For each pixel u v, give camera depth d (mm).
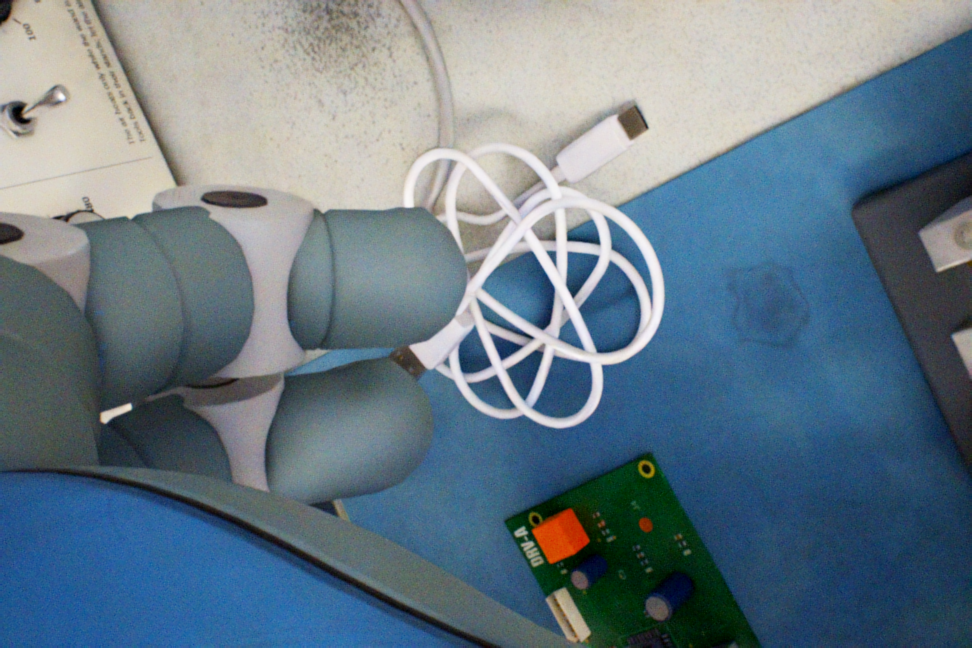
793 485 344
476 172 357
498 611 63
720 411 351
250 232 168
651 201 345
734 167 327
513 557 417
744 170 326
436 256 184
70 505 64
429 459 428
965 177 279
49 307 126
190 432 182
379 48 391
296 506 68
